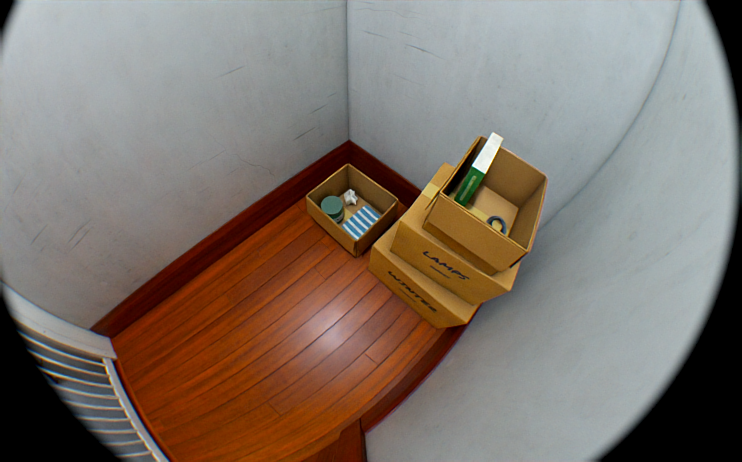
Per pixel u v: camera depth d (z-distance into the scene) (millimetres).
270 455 305
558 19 310
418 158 925
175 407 345
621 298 122
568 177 472
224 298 786
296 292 845
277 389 546
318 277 897
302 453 340
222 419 387
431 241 500
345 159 1288
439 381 417
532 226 362
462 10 475
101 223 397
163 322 632
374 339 720
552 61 377
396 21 640
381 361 656
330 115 1026
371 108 972
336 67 887
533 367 193
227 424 375
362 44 799
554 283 330
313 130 998
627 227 185
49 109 164
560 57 356
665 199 108
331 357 665
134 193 485
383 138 1024
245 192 880
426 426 250
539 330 262
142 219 538
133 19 279
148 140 469
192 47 449
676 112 100
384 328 751
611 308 130
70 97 216
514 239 425
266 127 798
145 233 563
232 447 288
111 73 299
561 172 486
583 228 340
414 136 875
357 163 1278
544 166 524
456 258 470
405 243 589
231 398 475
